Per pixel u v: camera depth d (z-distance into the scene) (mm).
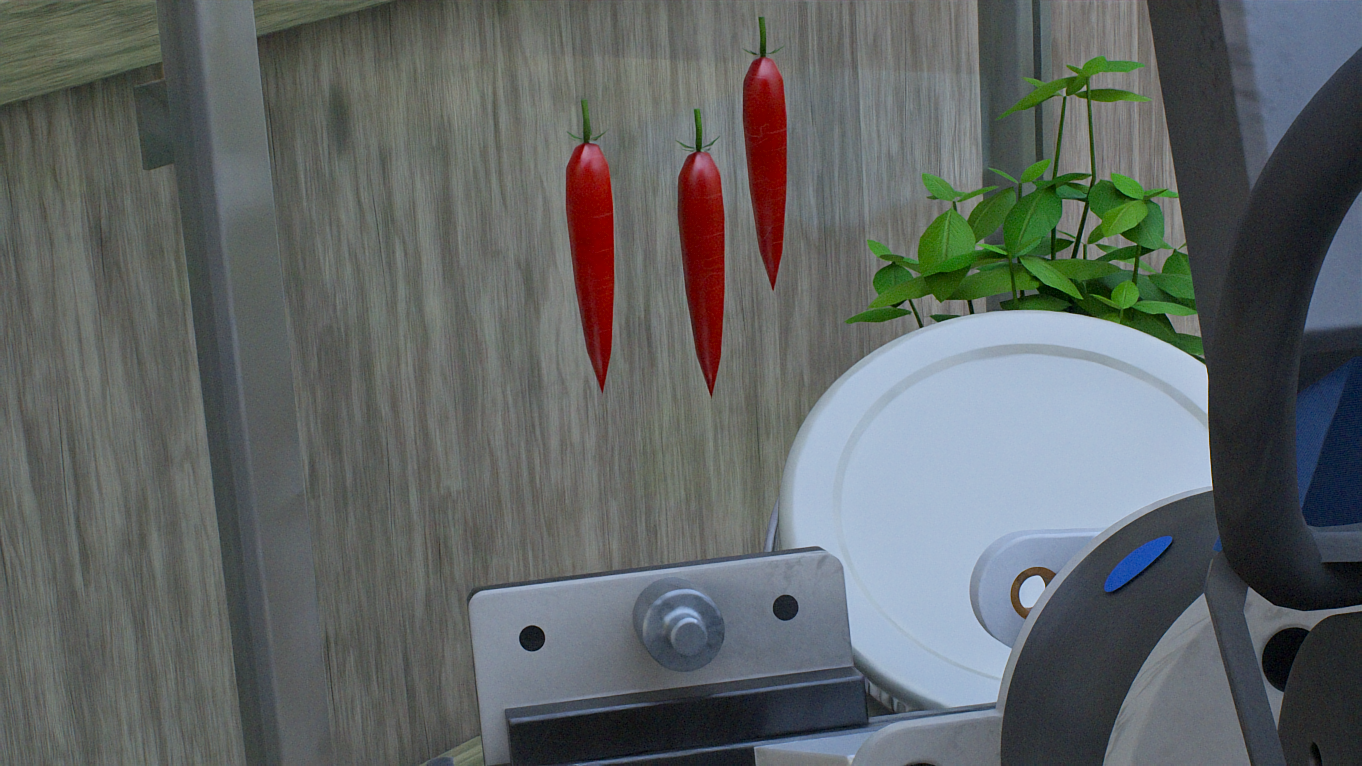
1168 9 247
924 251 1145
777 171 922
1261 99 230
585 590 339
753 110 915
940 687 394
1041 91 1144
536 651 338
